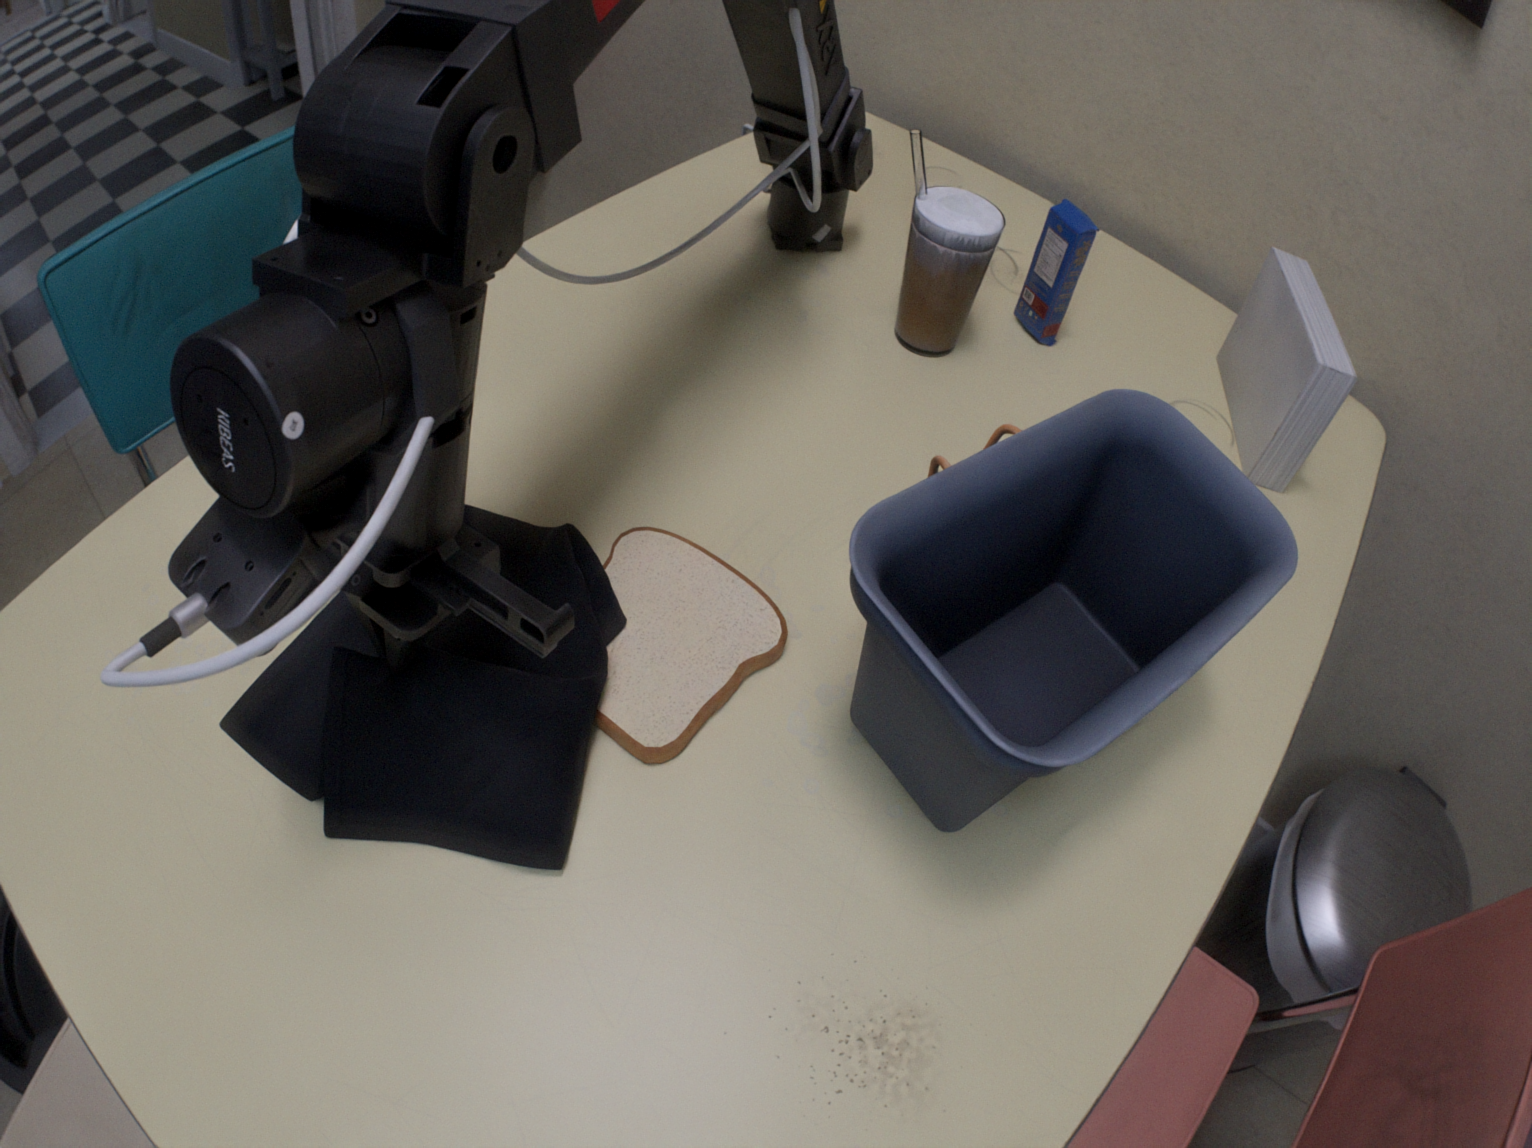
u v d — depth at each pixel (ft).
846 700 1.573
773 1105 1.161
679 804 1.436
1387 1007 1.497
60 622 1.483
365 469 1.023
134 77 8.524
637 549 1.661
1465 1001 1.239
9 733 1.322
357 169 0.786
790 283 2.237
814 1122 1.148
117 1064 1.022
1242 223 2.318
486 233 0.869
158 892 1.219
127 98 8.104
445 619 1.565
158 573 1.581
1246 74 1.998
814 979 1.284
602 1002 1.235
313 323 0.786
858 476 1.874
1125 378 2.163
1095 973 1.304
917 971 1.300
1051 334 2.179
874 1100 1.173
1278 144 2.067
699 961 1.288
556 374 1.977
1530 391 1.834
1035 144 2.664
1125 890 1.392
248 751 1.392
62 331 1.937
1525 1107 0.861
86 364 2.053
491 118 0.783
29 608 1.489
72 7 11.596
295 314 0.779
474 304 0.955
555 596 1.528
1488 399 1.972
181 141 7.261
